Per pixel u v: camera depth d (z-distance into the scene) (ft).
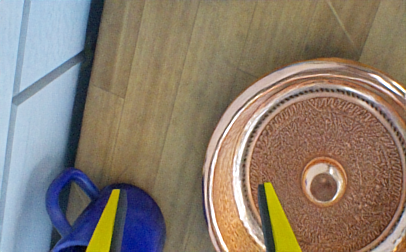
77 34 1.506
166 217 1.653
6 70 1.171
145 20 1.462
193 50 1.457
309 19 1.356
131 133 1.586
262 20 1.386
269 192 0.522
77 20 1.474
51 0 1.279
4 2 1.074
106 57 1.526
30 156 1.450
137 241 1.463
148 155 1.597
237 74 1.449
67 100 1.592
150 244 1.518
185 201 1.618
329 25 1.349
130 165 1.623
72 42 1.489
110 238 0.478
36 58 1.299
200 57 1.459
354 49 1.353
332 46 1.364
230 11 1.398
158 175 1.611
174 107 1.526
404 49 1.324
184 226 1.648
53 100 1.486
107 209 0.510
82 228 1.422
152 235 1.544
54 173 1.678
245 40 1.413
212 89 1.480
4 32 1.112
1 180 1.319
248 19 1.393
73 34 1.478
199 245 1.657
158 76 1.506
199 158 1.559
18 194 1.450
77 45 1.532
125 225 1.467
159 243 1.585
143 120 1.563
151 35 1.472
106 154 1.631
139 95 1.540
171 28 1.452
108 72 1.540
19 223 1.522
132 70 1.520
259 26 1.393
